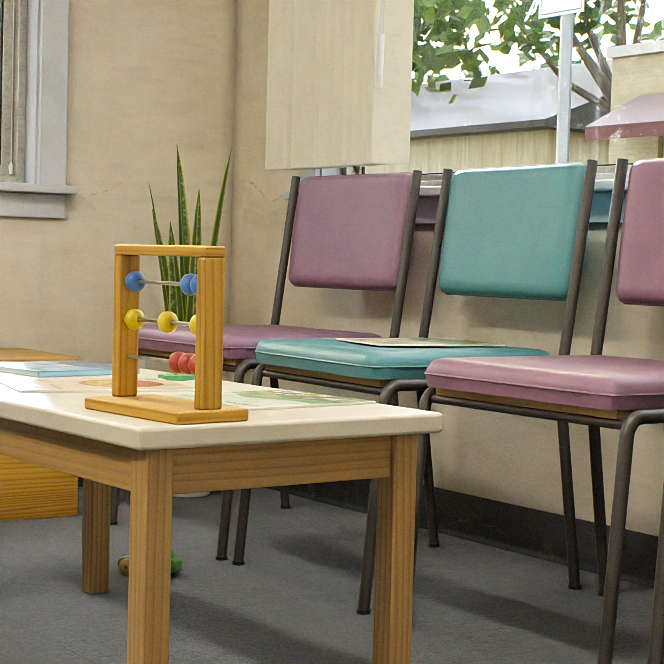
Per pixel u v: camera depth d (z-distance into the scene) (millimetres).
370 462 2069
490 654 2447
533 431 3280
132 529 1876
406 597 2106
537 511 3266
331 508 3840
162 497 1864
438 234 3317
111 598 2771
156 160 4170
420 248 3602
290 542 3365
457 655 2435
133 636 1875
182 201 3996
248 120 4236
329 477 2029
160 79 4163
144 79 4136
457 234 3252
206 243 4273
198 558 3160
